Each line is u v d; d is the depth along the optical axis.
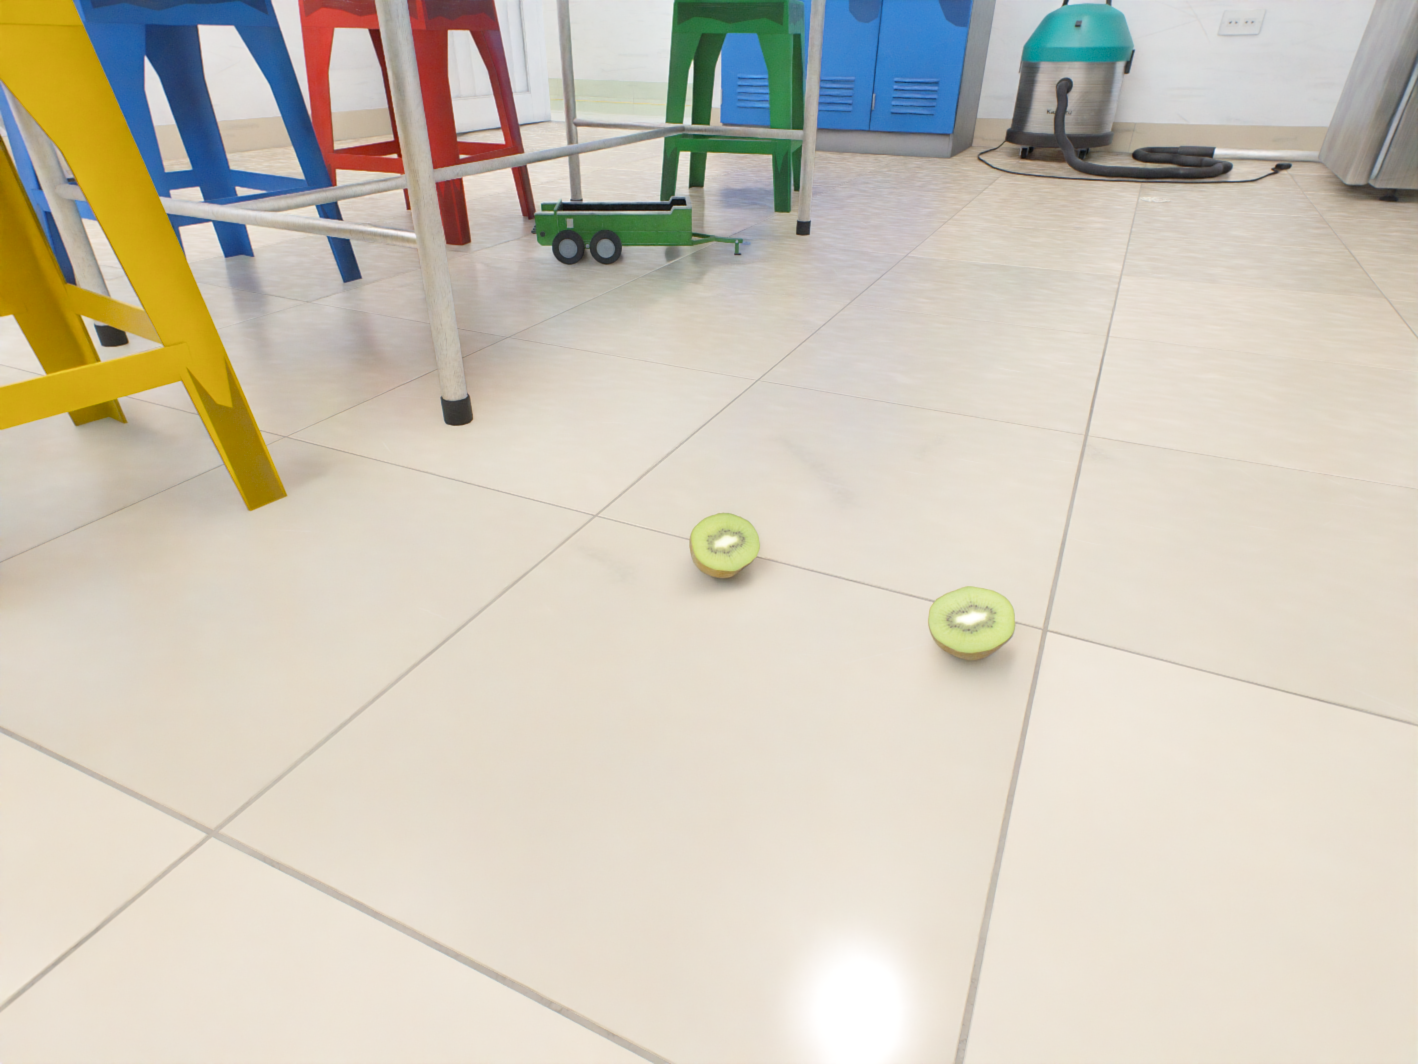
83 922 0.429
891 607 0.662
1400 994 0.402
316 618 0.646
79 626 0.636
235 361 1.141
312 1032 0.382
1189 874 0.455
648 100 5.470
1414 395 1.054
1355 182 2.203
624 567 0.709
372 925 0.426
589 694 0.573
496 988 0.398
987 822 0.482
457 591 0.677
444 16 1.654
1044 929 0.426
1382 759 0.529
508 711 0.558
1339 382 1.093
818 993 0.397
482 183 2.482
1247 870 0.458
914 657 0.609
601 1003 0.392
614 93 5.666
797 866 0.456
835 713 0.558
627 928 0.424
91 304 0.844
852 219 2.047
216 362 0.734
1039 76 2.840
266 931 0.423
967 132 3.207
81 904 0.437
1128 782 0.510
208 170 1.565
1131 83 3.060
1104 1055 0.375
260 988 0.399
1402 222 1.982
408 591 0.677
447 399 0.948
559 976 0.403
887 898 0.440
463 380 0.947
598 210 1.712
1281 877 0.455
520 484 0.839
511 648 0.615
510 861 0.458
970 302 1.418
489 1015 0.387
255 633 0.629
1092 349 1.208
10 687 0.578
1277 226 1.957
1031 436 0.946
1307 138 2.921
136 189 0.659
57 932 0.424
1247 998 0.399
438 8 1.635
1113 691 0.580
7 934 0.424
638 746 0.531
